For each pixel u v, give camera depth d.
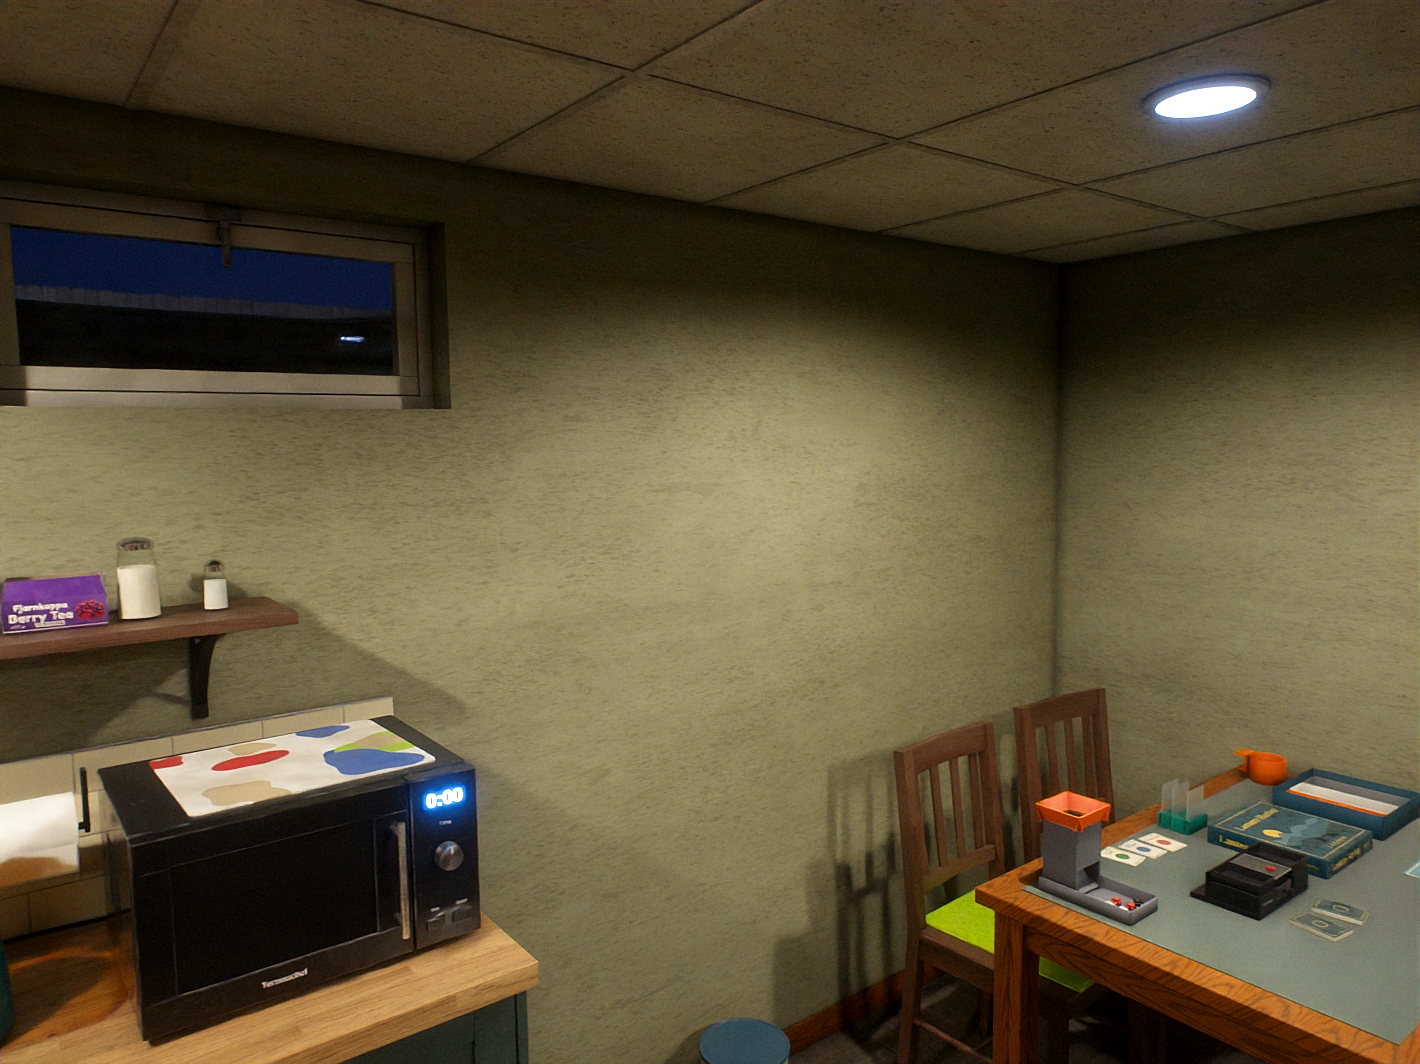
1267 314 2.812
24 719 1.615
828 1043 2.800
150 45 1.398
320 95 1.609
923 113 1.739
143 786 1.507
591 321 2.220
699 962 2.530
